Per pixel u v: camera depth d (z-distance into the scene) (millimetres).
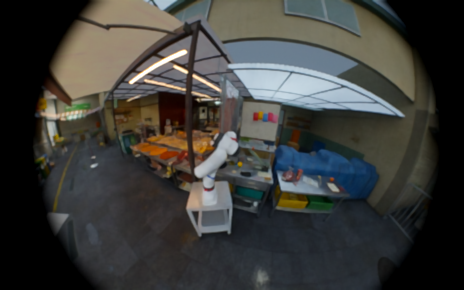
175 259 575
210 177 802
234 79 2697
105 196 823
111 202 811
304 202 1110
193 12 776
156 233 782
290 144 3687
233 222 1218
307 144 5478
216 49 1121
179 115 5409
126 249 393
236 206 1388
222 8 724
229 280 478
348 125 2235
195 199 795
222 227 964
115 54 404
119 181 1318
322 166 1465
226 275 528
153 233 764
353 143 1982
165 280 319
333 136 3080
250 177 1117
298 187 1083
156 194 1415
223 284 432
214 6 720
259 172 1233
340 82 888
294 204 1244
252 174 1181
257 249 834
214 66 1764
